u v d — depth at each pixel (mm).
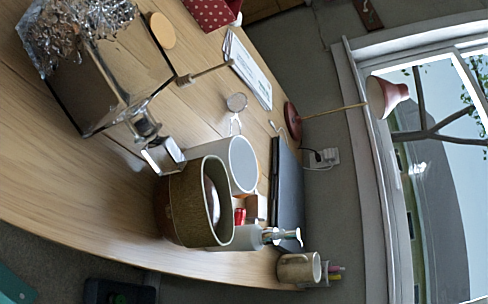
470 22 883
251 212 568
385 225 746
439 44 1024
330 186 944
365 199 840
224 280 453
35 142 227
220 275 447
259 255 586
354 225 831
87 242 256
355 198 874
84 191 269
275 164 747
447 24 951
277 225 649
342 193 908
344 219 860
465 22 898
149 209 349
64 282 801
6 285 589
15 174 202
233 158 467
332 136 1037
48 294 726
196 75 449
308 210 944
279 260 655
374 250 745
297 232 371
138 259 311
